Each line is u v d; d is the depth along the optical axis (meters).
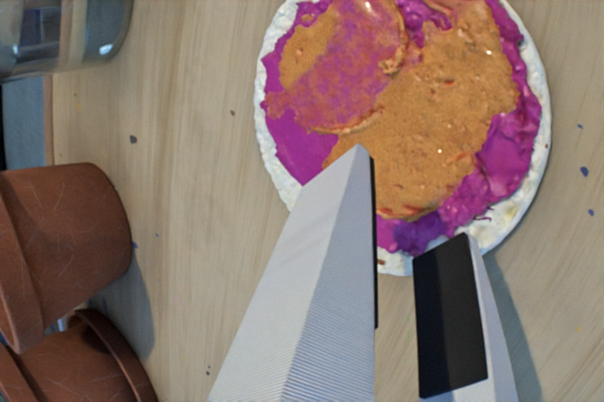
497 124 0.092
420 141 0.106
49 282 0.183
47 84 0.256
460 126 0.098
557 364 0.106
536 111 0.086
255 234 0.167
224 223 0.177
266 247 0.166
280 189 0.146
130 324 0.267
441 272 0.085
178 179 0.188
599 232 0.091
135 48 0.184
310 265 0.053
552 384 0.108
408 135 0.107
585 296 0.097
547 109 0.088
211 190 0.176
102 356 0.270
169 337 0.237
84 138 0.237
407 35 0.100
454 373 0.069
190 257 0.199
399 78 0.104
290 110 0.130
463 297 0.077
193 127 0.173
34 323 0.175
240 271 0.179
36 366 0.233
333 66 0.116
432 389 0.071
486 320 0.073
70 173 0.214
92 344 0.274
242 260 0.177
